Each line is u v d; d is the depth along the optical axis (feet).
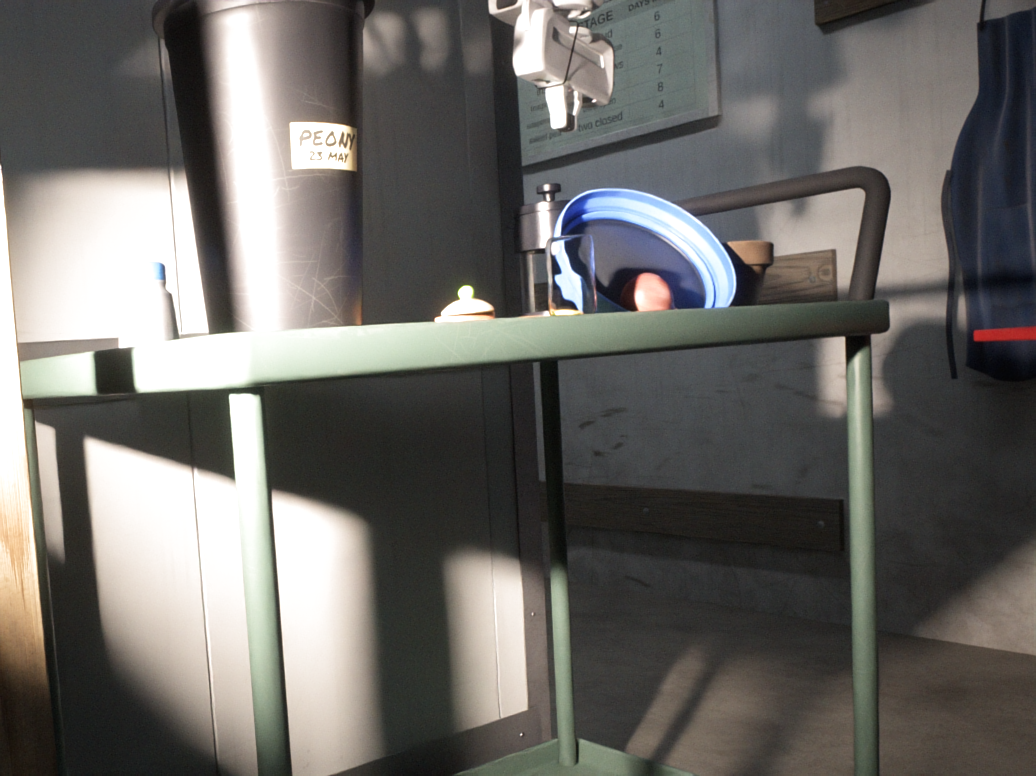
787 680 7.765
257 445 2.245
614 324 2.763
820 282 8.854
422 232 4.653
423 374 4.685
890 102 8.288
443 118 4.695
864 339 3.510
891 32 8.217
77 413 3.826
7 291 2.109
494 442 4.935
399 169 4.572
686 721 7.105
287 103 2.813
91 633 3.886
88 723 3.893
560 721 4.825
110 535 3.912
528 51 3.857
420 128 4.626
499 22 4.846
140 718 4.005
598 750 4.776
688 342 2.930
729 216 9.568
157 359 2.391
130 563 3.960
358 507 4.519
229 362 2.170
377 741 4.622
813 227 8.930
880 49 8.302
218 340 2.174
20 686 2.154
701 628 9.339
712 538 9.999
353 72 2.918
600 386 11.002
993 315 7.661
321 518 4.418
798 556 9.376
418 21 4.600
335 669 4.486
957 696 7.140
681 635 9.171
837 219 8.751
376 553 4.580
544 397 4.695
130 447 3.942
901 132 8.246
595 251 3.426
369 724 4.595
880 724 6.759
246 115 2.829
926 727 6.642
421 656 4.739
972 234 7.791
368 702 4.587
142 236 3.936
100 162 3.836
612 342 2.761
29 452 3.399
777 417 9.399
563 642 4.774
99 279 3.852
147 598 4.003
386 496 4.598
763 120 9.190
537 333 2.613
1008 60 7.396
